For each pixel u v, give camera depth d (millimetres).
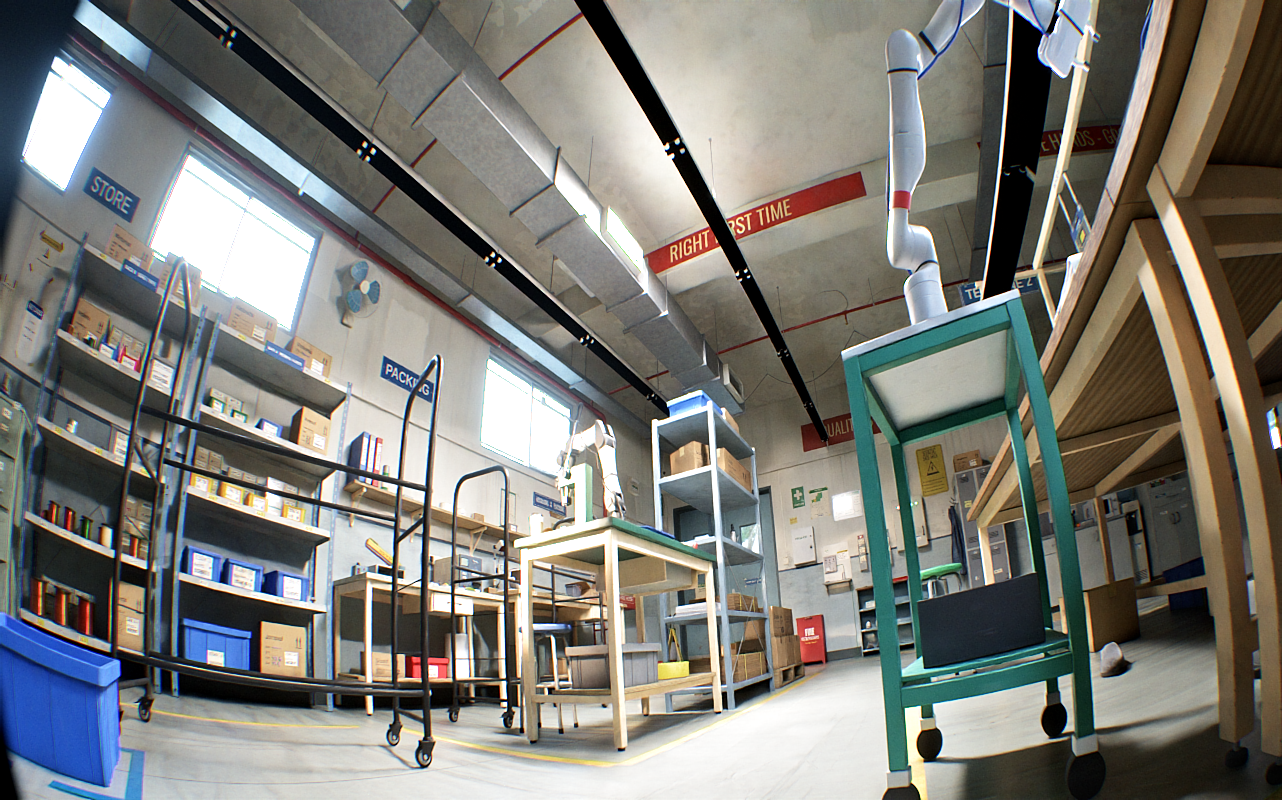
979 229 3754
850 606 6798
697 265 4249
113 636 390
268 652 1839
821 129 3421
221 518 1796
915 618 1129
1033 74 1280
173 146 1117
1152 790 455
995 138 2852
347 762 1123
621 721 1749
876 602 784
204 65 1131
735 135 3434
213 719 1042
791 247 4151
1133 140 413
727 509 4018
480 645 4048
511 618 4511
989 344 857
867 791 939
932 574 2351
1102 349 797
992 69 2325
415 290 3726
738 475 3636
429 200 2477
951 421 1154
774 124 3364
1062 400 1051
